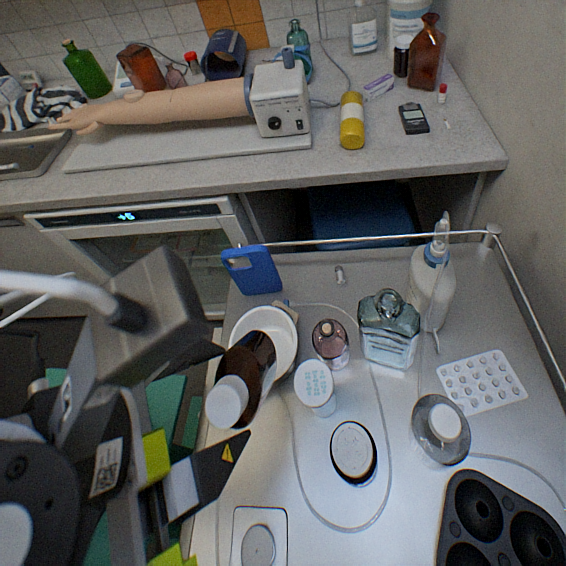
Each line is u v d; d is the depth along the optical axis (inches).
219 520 16.87
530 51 22.96
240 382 10.18
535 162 23.86
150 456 8.08
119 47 48.16
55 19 45.55
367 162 29.49
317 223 46.88
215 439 19.16
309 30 45.76
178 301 5.87
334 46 44.94
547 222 23.25
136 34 46.74
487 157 27.76
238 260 26.93
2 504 4.78
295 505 16.82
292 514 16.62
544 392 18.33
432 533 15.49
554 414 17.65
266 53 46.65
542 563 13.26
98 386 5.90
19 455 5.09
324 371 16.99
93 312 6.13
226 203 32.53
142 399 9.27
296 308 23.56
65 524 5.12
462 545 14.13
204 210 33.29
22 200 33.32
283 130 31.76
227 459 9.25
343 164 29.78
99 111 33.58
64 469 5.36
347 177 29.41
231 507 17.13
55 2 43.97
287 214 58.48
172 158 33.04
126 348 5.58
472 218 36.46
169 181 31.83
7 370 56.09
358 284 24.05
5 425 6.29
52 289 4.55
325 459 17.83
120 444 7.95
